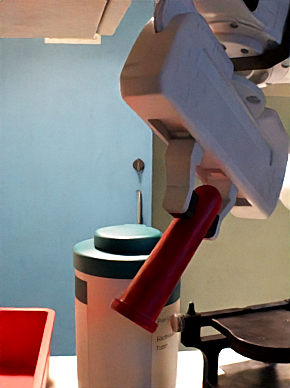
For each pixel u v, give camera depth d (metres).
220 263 2.257
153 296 0.359
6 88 1.553
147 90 0.327
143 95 0.330
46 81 1.566
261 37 0.401
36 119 1.576
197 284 2.255
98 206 1.634
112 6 0.459
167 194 0.372
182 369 0.629
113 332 0.507
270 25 0.394
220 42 0.407
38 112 1.575
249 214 0.461
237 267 2.270
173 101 0.330
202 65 0.361
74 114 1.590
